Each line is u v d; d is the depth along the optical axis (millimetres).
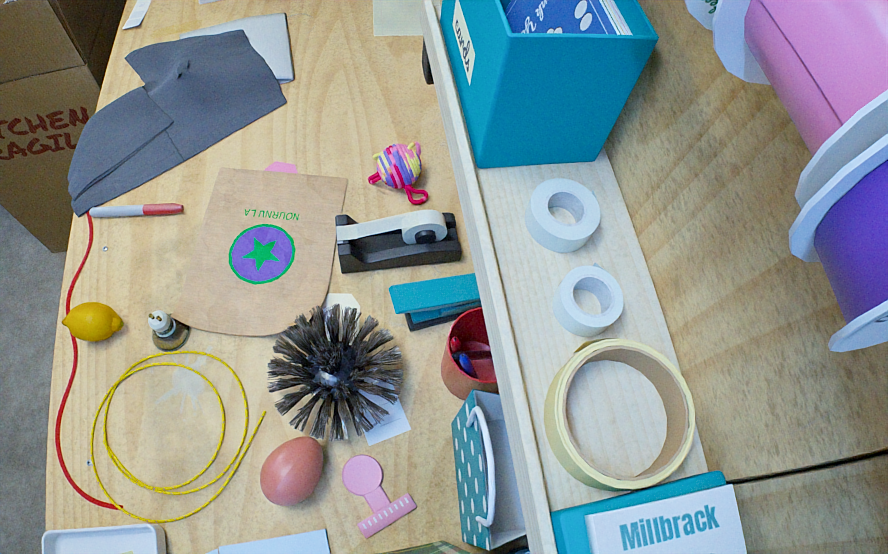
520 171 386
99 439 547
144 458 544
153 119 733
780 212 230
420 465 568
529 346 330
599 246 364
